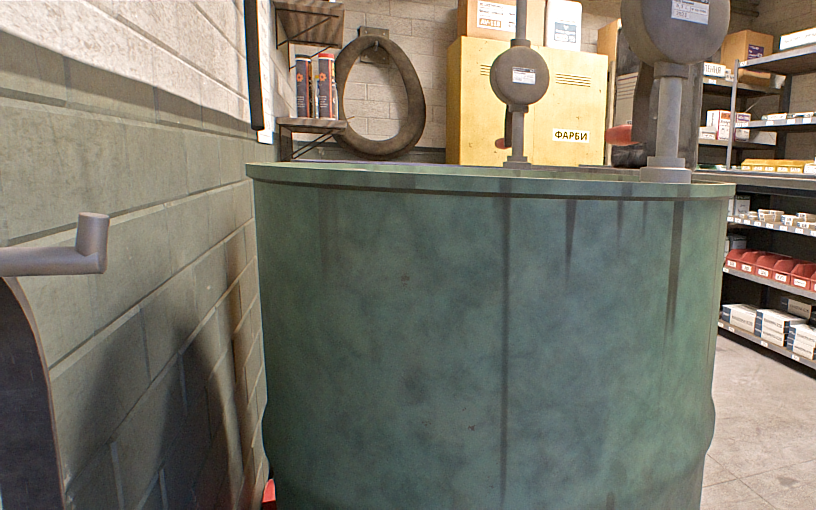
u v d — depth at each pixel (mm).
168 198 717
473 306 457
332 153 3277
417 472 485
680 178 669
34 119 392
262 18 1656
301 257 486
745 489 2108
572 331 480
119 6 556
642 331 516
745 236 4158
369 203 448
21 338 229
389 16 3266
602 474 521
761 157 4303
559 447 497
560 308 472
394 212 445
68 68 448
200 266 874
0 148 350
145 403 601
